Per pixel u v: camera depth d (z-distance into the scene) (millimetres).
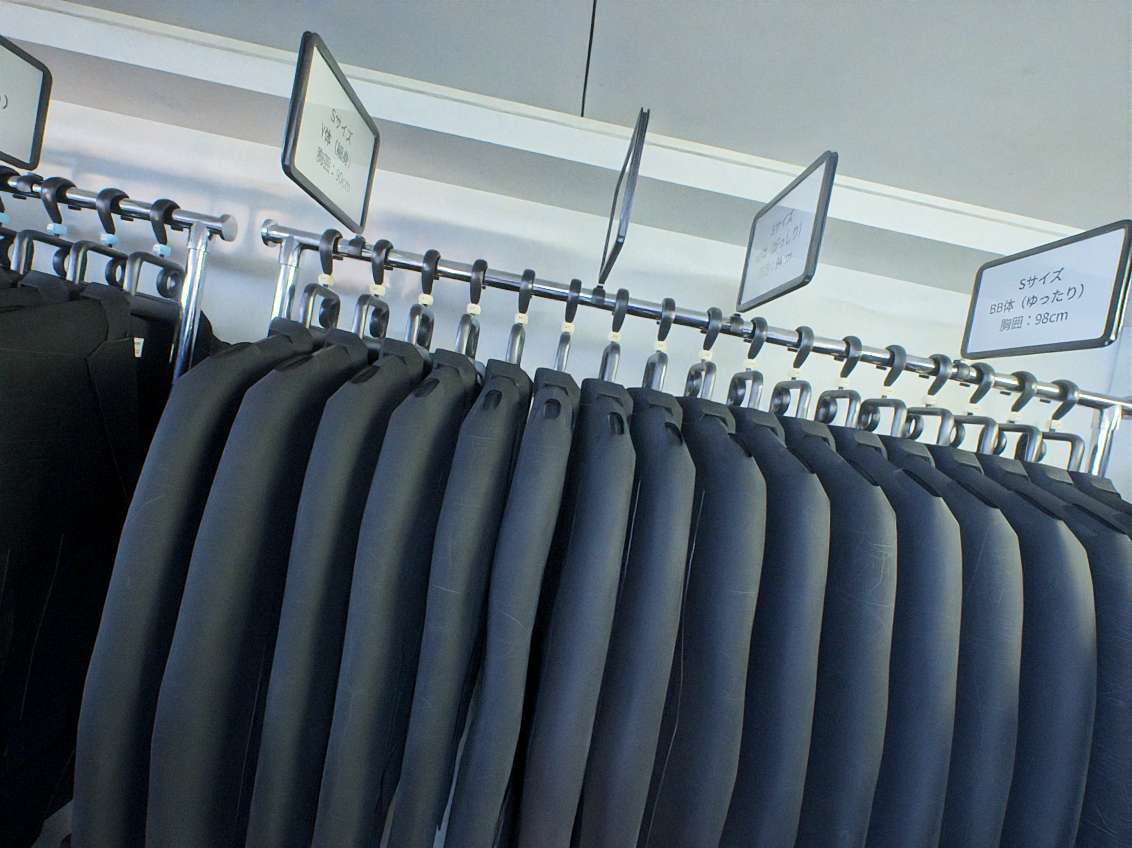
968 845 544
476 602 597
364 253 764
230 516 492
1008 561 564
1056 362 1180
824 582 538
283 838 515
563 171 929
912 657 555
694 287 1127
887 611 539
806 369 1147
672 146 877
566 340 748
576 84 781
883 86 665
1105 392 1189
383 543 505
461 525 514
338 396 542
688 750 552
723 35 630
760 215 776
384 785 677
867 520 565
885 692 532
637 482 627
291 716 500
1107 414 845
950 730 533
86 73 899
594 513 532
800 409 773
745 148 868
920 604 558
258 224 1072
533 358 1113
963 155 776
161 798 481
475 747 514
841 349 812
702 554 580
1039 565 591
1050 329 692
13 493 599
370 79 846
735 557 534
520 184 1022
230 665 518
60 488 658
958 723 570
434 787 512
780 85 699
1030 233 930
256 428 513
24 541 624
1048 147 722
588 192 999
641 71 724
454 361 697
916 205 916
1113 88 599
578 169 910
